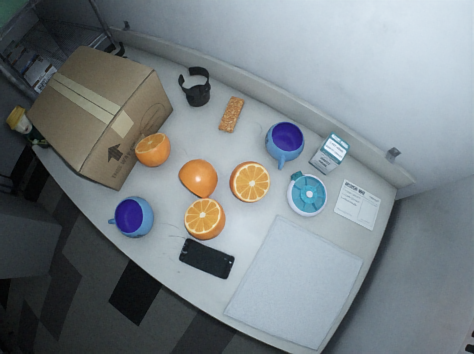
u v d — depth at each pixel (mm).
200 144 596
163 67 666
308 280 513
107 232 517
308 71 465
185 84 648
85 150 376
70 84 421
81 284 1222
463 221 284
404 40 250
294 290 505
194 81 652
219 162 585
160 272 502
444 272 276
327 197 576
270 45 452
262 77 577
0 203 726
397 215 558
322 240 542
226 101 636
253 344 1214
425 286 307
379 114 442
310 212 537
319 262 527
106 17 599
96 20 642
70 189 539
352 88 430
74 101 406
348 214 564
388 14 229
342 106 501
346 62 378
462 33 155
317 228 553
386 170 556
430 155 421
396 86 345
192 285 500
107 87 419
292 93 552
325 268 523
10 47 586
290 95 549
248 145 602
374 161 561
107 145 420
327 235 550
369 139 539
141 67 436
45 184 1397
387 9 222
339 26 311
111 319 1178
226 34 483
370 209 571
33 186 1380
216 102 634
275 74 538
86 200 535
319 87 491
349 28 303
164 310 1243
